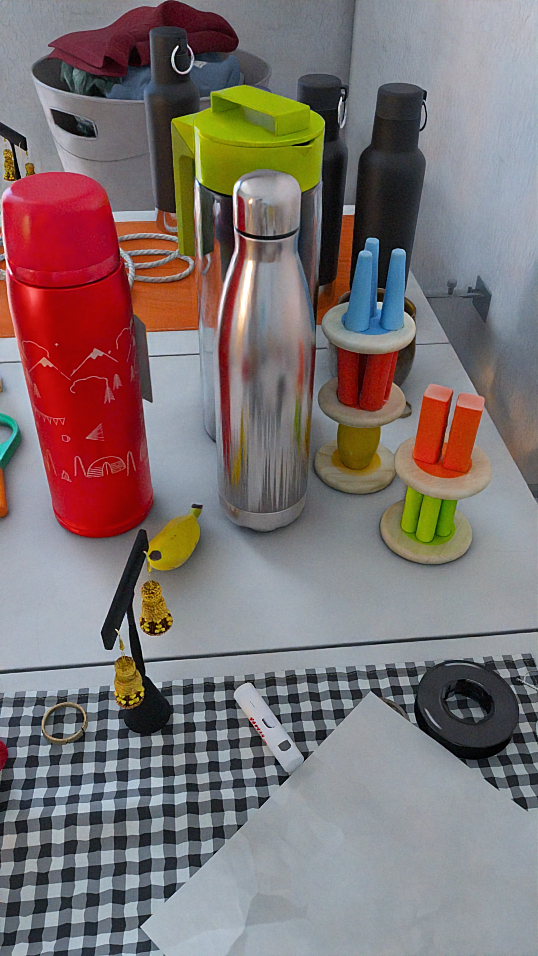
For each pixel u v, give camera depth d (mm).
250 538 693
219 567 666
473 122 1155
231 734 546
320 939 443
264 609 632
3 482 729
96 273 542
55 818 493
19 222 515
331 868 477
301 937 444
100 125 1336
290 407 607
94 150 1381
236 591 646
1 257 1091
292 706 564
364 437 717
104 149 1370
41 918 456
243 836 489
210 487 743
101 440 621
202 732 547
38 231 514
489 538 697
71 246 522
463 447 614
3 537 689
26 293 543
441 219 1320
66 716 555
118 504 669
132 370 611
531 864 481
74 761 530
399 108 820
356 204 904
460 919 454
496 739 527
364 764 529
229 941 440
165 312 992
